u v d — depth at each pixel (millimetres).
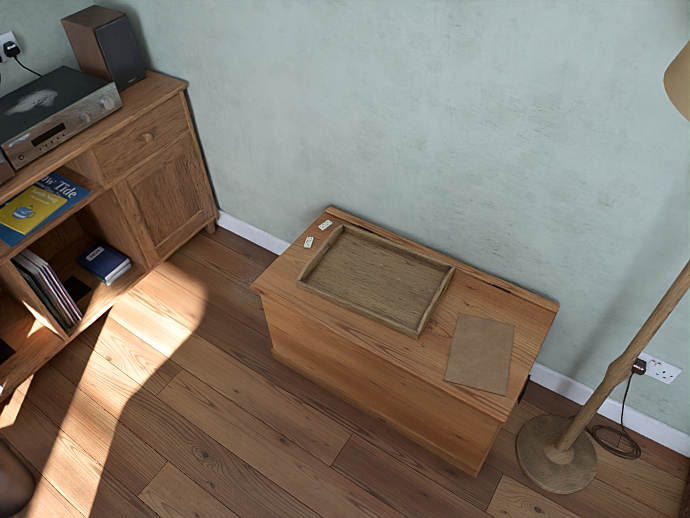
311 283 1585
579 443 1647
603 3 955
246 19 1510
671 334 1371
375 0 1231
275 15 1438
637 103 1040
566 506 1543
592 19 985
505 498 1568
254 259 2297
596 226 1292
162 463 1671
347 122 1556
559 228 1363
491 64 1172
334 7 1311
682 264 1217
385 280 1586
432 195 1553
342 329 1473
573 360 1670
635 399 1619
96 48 1687
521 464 1624
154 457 1685
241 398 1830
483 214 1486
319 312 1517
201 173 2147
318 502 1578
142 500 1588
